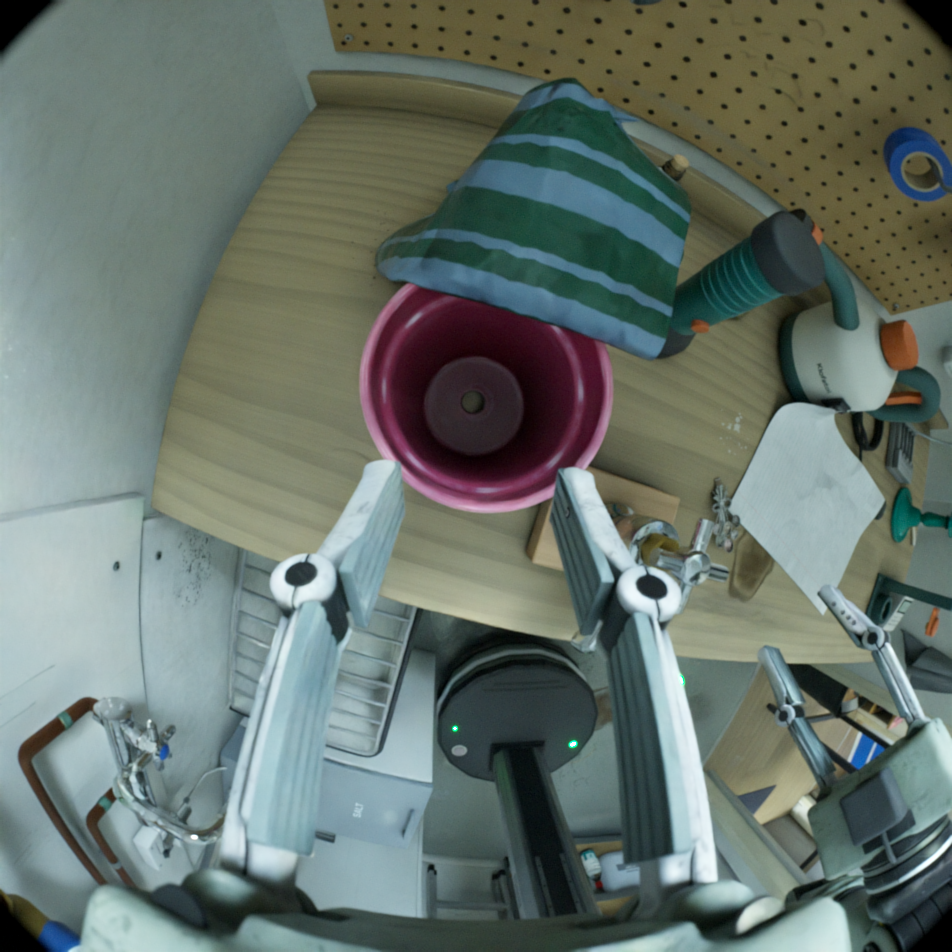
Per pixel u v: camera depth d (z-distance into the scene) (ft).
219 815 0.653
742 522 1.137
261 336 0.966
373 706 2.426
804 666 3.894
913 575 2.323
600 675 4.248
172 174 0.598
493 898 3.524
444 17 0.497
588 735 3.374
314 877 2.135
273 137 0.900
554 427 0.821
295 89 0.814
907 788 0.182
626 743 0.208
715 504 1.099
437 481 0.727
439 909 3.148
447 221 0.536
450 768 4.171
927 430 1.294
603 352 0.638
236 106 0.639
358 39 0.579
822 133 0.426
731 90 0.479
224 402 0.968
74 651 0.614
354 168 0.948
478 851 4.357
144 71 0.265
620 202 0.464
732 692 4.524
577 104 0.390
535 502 0.646
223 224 0.934
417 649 3.981
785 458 1.145
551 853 1.904
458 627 4.040
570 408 0.769
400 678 1.917
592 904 1.380
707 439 1.108
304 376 0.988
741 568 1.153
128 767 0.574
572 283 0.510
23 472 0.459
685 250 1.062
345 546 0.310
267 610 2.296
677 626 1.143
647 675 0.210
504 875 3.899
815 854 1.983
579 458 0.659
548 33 0.511
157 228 0.662
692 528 1.122
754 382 1.115
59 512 0.572
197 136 0.589
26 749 0.274
